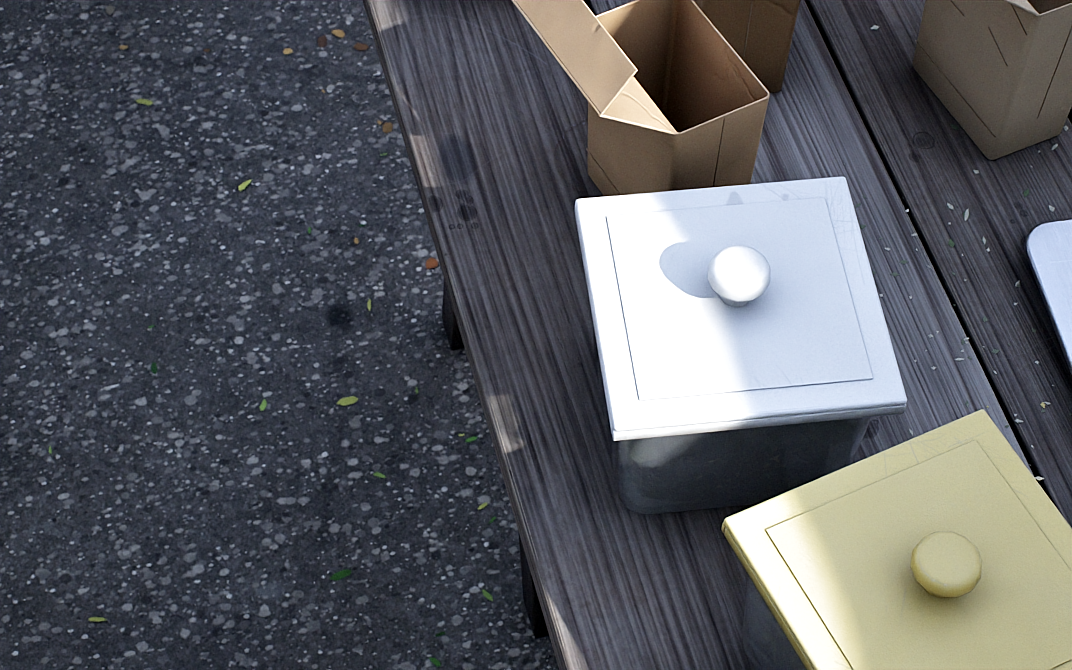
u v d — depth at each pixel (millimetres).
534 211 1161
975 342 1107
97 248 2097
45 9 2310
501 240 1147
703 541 1028
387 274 2079
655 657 988
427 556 1877
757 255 961
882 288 1128
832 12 1260
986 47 1136
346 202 2138
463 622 1836
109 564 1869
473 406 1980
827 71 1229
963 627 869
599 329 966
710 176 1069
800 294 978
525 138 1195
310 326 2038
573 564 1019
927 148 1192
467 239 1148
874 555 890
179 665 1807
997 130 1161
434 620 1837
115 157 2174
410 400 1984
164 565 1869
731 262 959
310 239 2107
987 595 879
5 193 2141
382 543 1885
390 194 2145
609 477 1051
